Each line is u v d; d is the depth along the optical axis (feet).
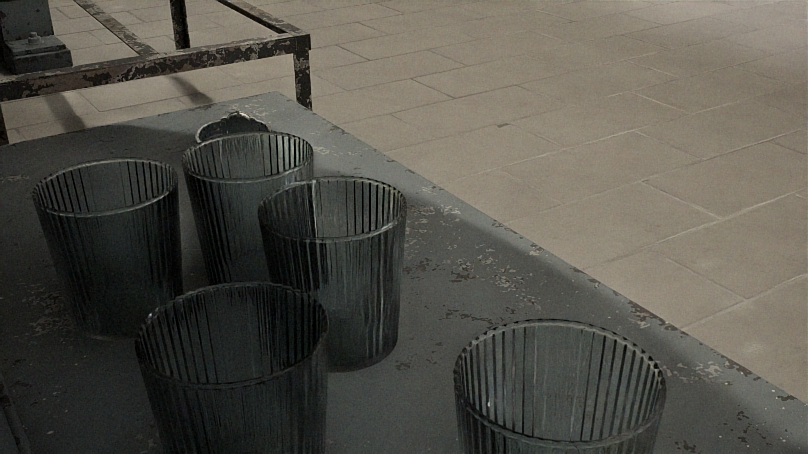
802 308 3.201
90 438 1.573
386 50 6.323
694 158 4.460
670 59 6.005
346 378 1.717
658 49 6.230
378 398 1.660
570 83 5.577
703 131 4.794
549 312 1.916
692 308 3.213
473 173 4.337
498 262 2.117
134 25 7.101
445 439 1.554
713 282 3.384
